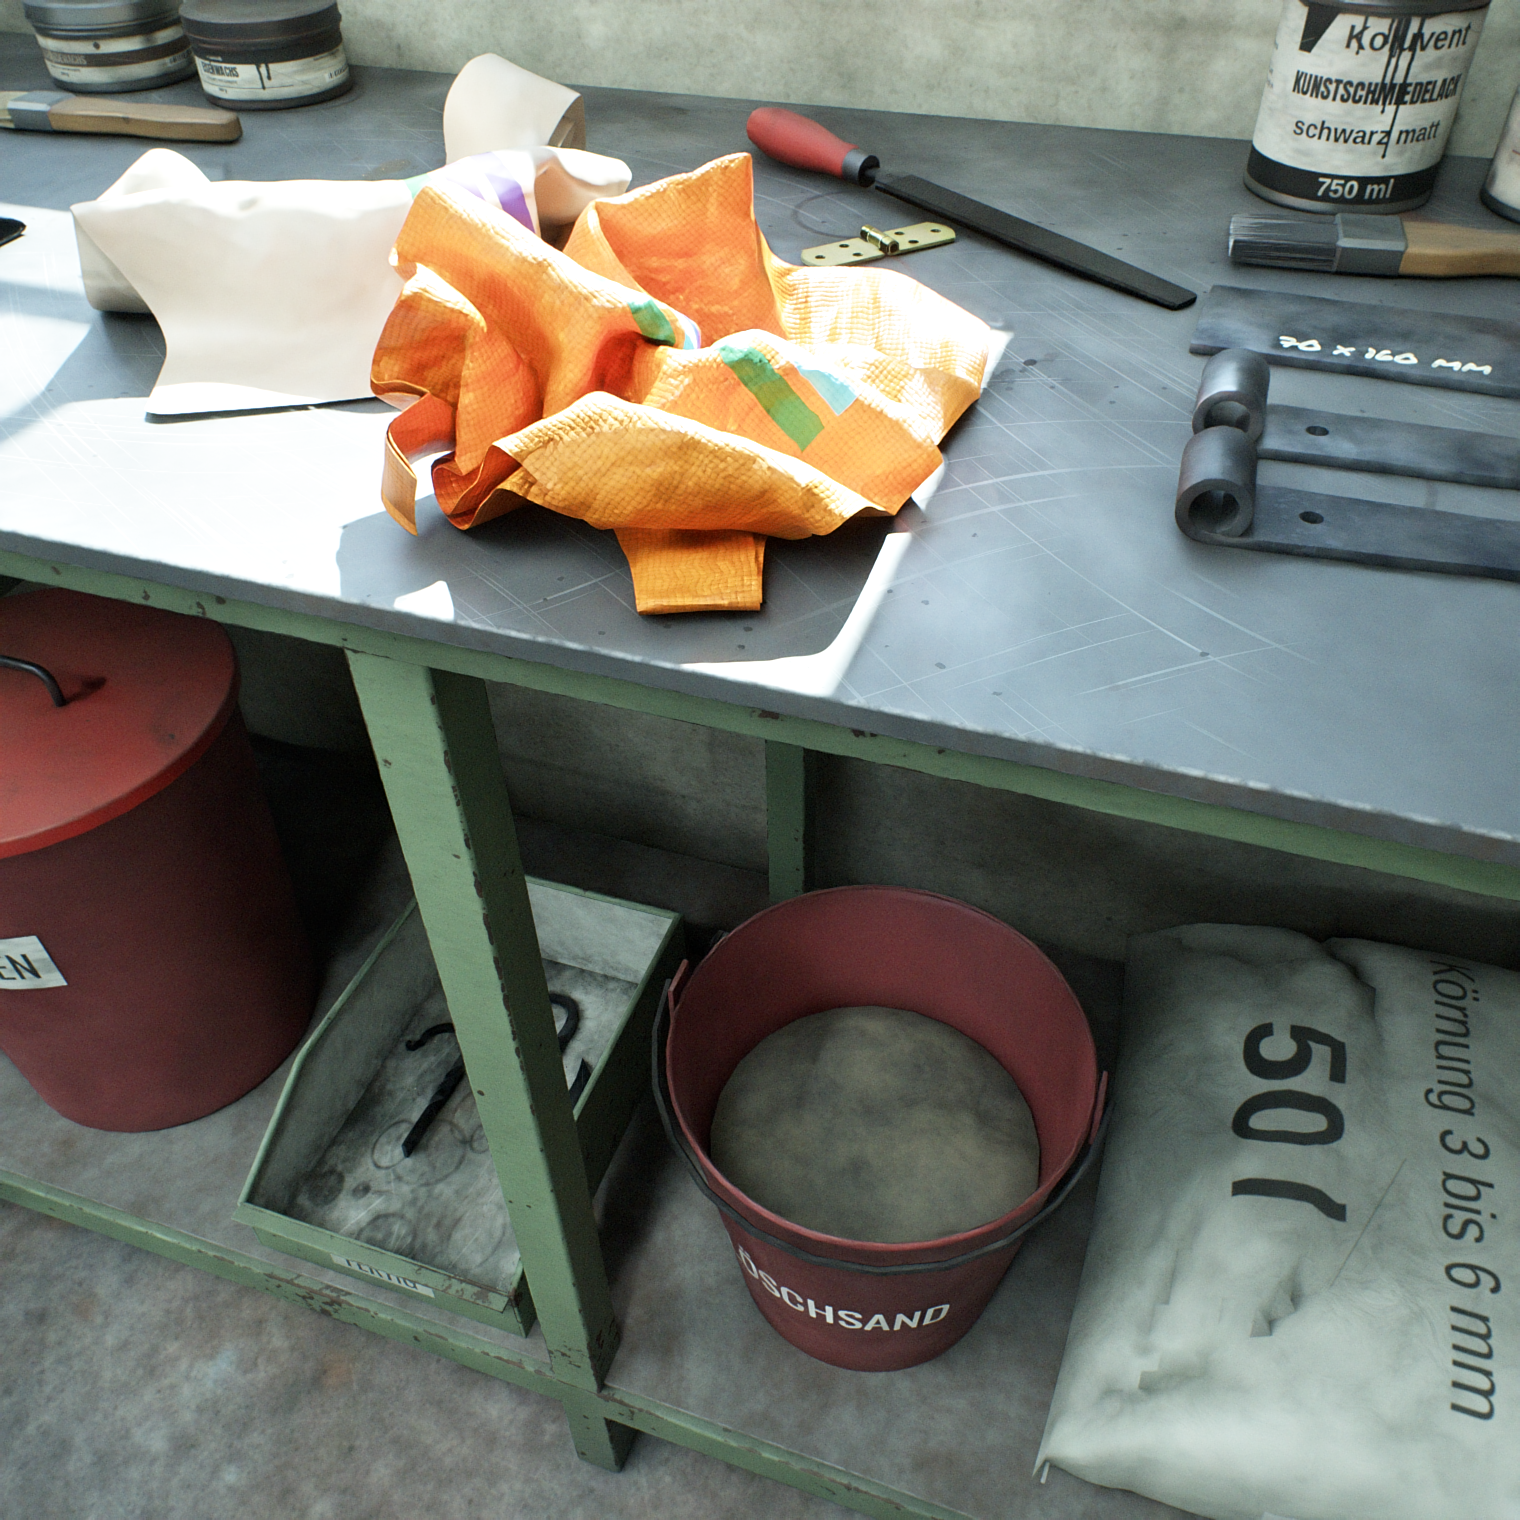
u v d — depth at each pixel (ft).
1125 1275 2.921
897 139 2.695
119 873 3.081
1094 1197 3.529
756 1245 2.816
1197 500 1.576
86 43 2.943
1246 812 1.393
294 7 2.878
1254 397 1.648
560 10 2.981
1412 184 2.297
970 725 1.309
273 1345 3.808
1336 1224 2.826
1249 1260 2.774
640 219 1.692
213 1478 3.545
